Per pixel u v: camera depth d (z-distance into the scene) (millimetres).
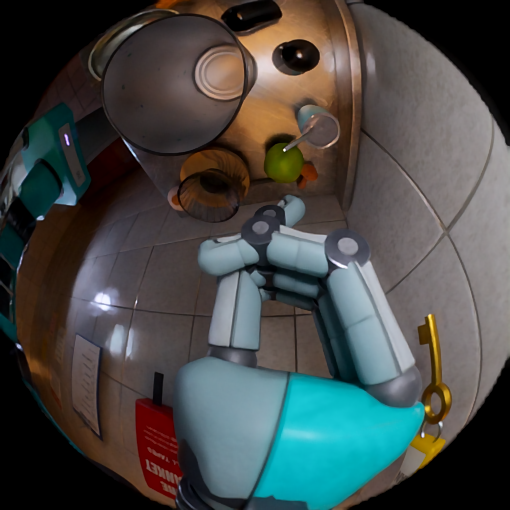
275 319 291
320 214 392
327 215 386
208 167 287
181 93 149
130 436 182
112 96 63
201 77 170
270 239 54
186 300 353
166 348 301
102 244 602
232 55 144
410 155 109
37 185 170
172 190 337
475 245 55
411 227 133
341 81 155
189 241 447
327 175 325
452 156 60
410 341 130
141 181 848
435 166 82
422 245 118
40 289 718
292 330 274
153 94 106
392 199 162
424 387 85
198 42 93
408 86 68
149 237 511
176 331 318
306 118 175
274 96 203
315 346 251
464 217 63
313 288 64
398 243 162
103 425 188
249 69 74
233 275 68
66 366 302
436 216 96
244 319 58
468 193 55
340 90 172
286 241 53
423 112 69
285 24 98
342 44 97
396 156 132
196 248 427
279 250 53
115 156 1014
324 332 70
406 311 146
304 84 182
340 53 115
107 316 381
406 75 61
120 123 80
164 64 93
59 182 244
